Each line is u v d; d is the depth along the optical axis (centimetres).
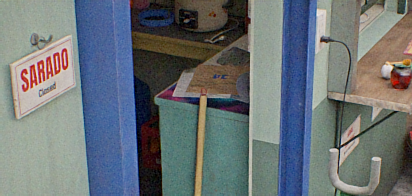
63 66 161.6
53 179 169.0
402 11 393.8
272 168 283.1
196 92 310.0
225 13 419.4
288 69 271.9
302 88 273.2
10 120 153.6
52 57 158.0
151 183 443.0
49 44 159.7
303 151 276.2
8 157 155.1
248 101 301.9
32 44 154.8
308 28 258.8
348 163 357.5
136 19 436.3
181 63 470.3
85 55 167.8
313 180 319.2
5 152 154.1
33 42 154.8
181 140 310.0
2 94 150.3
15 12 149.3
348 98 311.3
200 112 298.6
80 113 173.1
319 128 313.9
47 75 157.6
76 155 174.7
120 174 175.9
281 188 287.1
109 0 160.4
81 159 176.6
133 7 452.4
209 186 312.8
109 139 173.5
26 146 159.3
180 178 316.9
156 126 463.9
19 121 156.0
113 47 164.2
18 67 149.7
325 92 312.2
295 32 266.6
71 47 162.7
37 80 155.3
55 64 159.2
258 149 282.5
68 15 163.2
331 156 74.6
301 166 284.6
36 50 156.5
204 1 409.6
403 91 313.5
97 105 171.4
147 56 477.9
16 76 149.7
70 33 164.9
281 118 274.9
